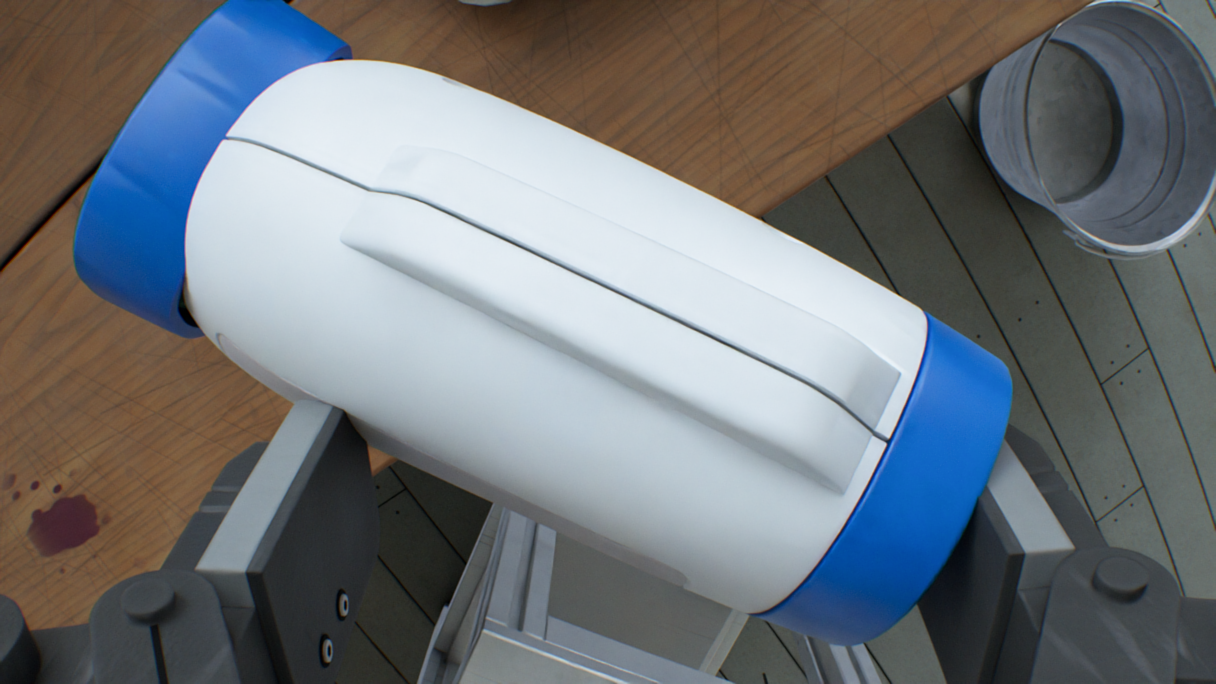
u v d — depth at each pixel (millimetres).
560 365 94
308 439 102
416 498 1214
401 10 319
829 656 763
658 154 332
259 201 105
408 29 321
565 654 593
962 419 90
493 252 93
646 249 91
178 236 113
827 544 90
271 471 96
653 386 88
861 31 321
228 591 81
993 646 83
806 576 92
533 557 705
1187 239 1136
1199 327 1169
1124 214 1001
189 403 352
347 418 110
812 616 95
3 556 369
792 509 90
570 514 101
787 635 1262
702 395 87
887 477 89
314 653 93
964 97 1098
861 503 89
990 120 1028
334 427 105
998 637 83
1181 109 940
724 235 99
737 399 86
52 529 365
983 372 94
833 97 327
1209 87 870
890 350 93
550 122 111
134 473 359
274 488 93
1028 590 80
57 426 354
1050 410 1191
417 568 1237
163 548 367
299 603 90
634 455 93
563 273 91
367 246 97
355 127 105
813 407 86
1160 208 958
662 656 989
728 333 88
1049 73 1085
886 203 1129
